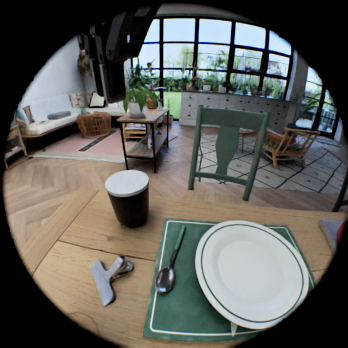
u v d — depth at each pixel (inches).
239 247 10.99
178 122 177.64
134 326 7.08
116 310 7.69
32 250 10.09
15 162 86.04
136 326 7.09
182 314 7.57
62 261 9.82
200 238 11.90
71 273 9.20
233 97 146.47
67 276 8.98
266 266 9.66
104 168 81.11
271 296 7.99
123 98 6.19
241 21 121.36
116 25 3.24
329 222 12.52
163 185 69.41
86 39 4.52
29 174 73.93
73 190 64.06
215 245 10.81
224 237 11.43
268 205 59.67
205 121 31.37
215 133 143.52
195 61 149.25
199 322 7.23
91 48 4.77
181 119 164.91
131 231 12.51
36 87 103.98
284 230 12.55
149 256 10.73
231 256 10.38
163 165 85.87
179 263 10.15
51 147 106.08
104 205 14.98
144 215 12.35
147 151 80.00
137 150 80.77
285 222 13.61
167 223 13.08
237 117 29.65
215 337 6.55
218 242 11.05
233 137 31.33
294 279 8.42
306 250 10.96
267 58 137.01
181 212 14.53
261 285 8.61
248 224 12.28
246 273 9.32
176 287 8.82
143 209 11.89
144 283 9.14
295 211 14.86
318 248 10.99
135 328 7.00
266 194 65.80
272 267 9.57
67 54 127.41
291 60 132.44
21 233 42.67
